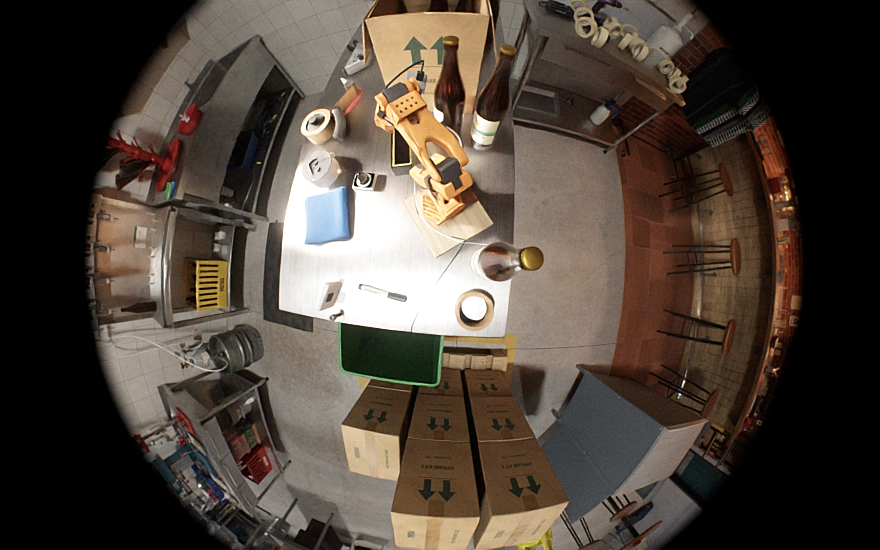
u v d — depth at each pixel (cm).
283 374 132.3
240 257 136.3
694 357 110.7
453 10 33.8
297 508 122.5
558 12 50.4
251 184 117.3
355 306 49.0
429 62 33.1
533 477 39.3
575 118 123.1
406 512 28.2
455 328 48.6
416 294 49.0
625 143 129.7
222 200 118.3
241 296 135.0
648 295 133.3
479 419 70.6
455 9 33.4
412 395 93.2
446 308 48.8
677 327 131.5
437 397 86.1
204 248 109.7
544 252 135.2
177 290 81.1
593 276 134.4
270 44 71.8
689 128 94.2
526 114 123.1
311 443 129.3
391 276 49.2
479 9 28.0
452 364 118.9
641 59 46.8
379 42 26.8
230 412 86.7
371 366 81.4
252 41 56.5
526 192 136.9
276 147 140.1
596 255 134.9
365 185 48.2
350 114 51.1
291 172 138.7
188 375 77.5
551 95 122.2
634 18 37.7
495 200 49.8
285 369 132.5
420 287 49.1
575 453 85.7
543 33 53.6
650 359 130.7
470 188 48.1
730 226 81.7
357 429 58.1
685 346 127.1
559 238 135.6
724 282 89.2
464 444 56.5
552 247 135.3
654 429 48.6
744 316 59.4
